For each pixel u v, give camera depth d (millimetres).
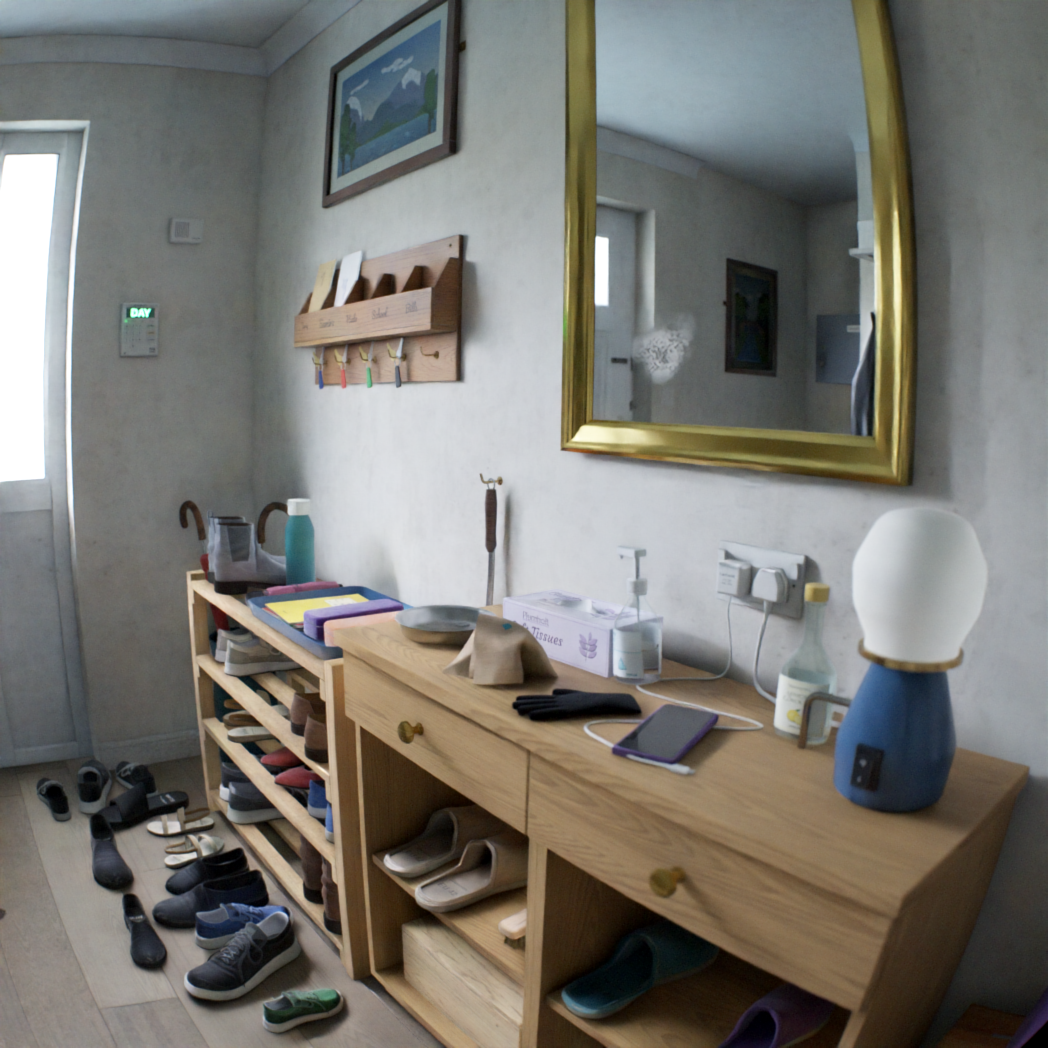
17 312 2227
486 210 1564
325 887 1589
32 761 2382
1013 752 823
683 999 1023
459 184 1630
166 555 2512
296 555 1996
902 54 847
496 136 1521
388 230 1867
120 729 2464
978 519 861
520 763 1002
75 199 2261
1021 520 815
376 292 1825
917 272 894
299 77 2262
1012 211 776
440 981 1341
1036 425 791
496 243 1546
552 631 1240
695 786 814
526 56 1429
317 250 2180
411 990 1419
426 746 1181
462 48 1585
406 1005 1382
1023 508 812
